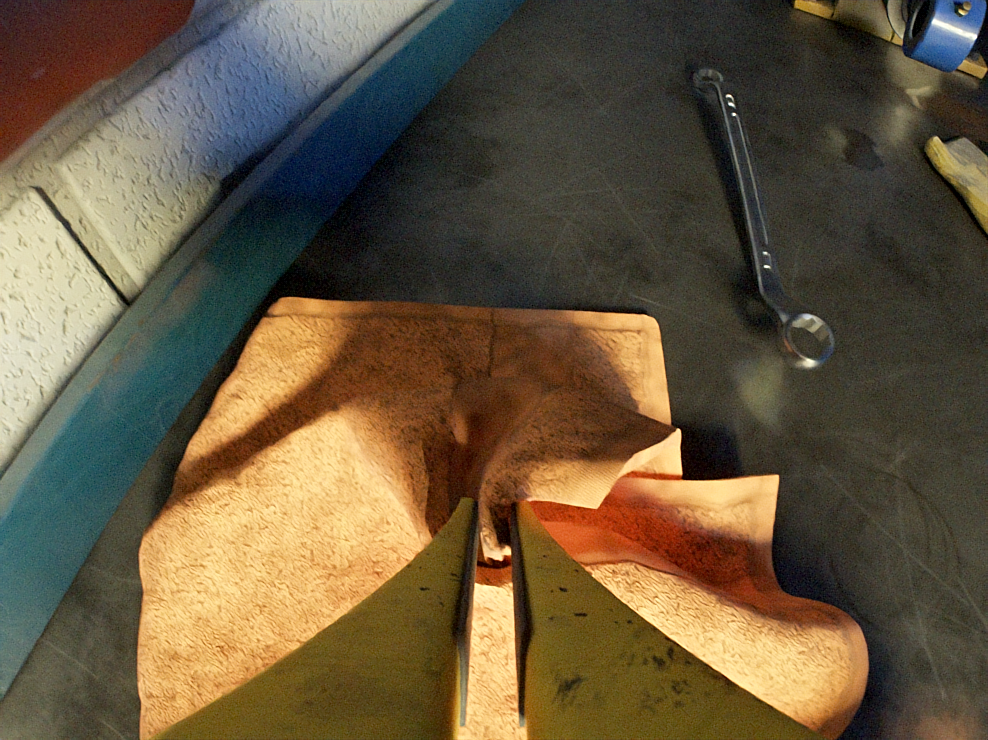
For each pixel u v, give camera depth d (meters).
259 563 0.171
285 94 0.271
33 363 0.183
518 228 0.280
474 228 0.279
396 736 0.055
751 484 0.190
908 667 0.171
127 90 0.187
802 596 0.187
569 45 0.382
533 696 0.069
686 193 0.298
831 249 0.279
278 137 0.279
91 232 0.196
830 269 0.272
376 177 0.300
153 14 0.092
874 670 0.172
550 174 0.303
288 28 0.252
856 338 0.249
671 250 0.274
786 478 0.212
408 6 0.343
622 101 0.344
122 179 0.198
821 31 0.426
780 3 0.452
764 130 0.334
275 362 0.218
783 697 0.138
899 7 0.353
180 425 0.219
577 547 0.143
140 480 0.206
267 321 0.227
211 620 0.162
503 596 0.132
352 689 0.062
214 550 0.169
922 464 0.215
